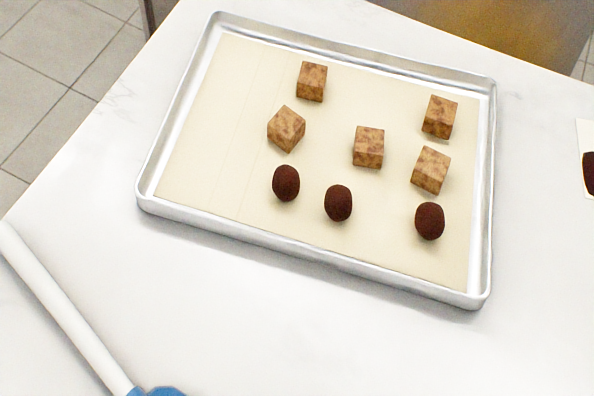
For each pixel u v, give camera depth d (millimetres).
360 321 436
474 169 512
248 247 465
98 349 402
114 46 1921
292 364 416
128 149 512
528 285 459
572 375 424
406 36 607
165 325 428
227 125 526
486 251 456
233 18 588
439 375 418
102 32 1952
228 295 442
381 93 556
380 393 409
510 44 1168
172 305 436
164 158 504
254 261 459
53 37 1925
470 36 1094
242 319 432
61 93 1801
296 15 618
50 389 402
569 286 461
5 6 1986
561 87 575
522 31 1158
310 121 534
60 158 504
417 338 431
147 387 404
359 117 539
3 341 418
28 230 465
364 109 545
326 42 576
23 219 470
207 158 505
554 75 584
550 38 1217
